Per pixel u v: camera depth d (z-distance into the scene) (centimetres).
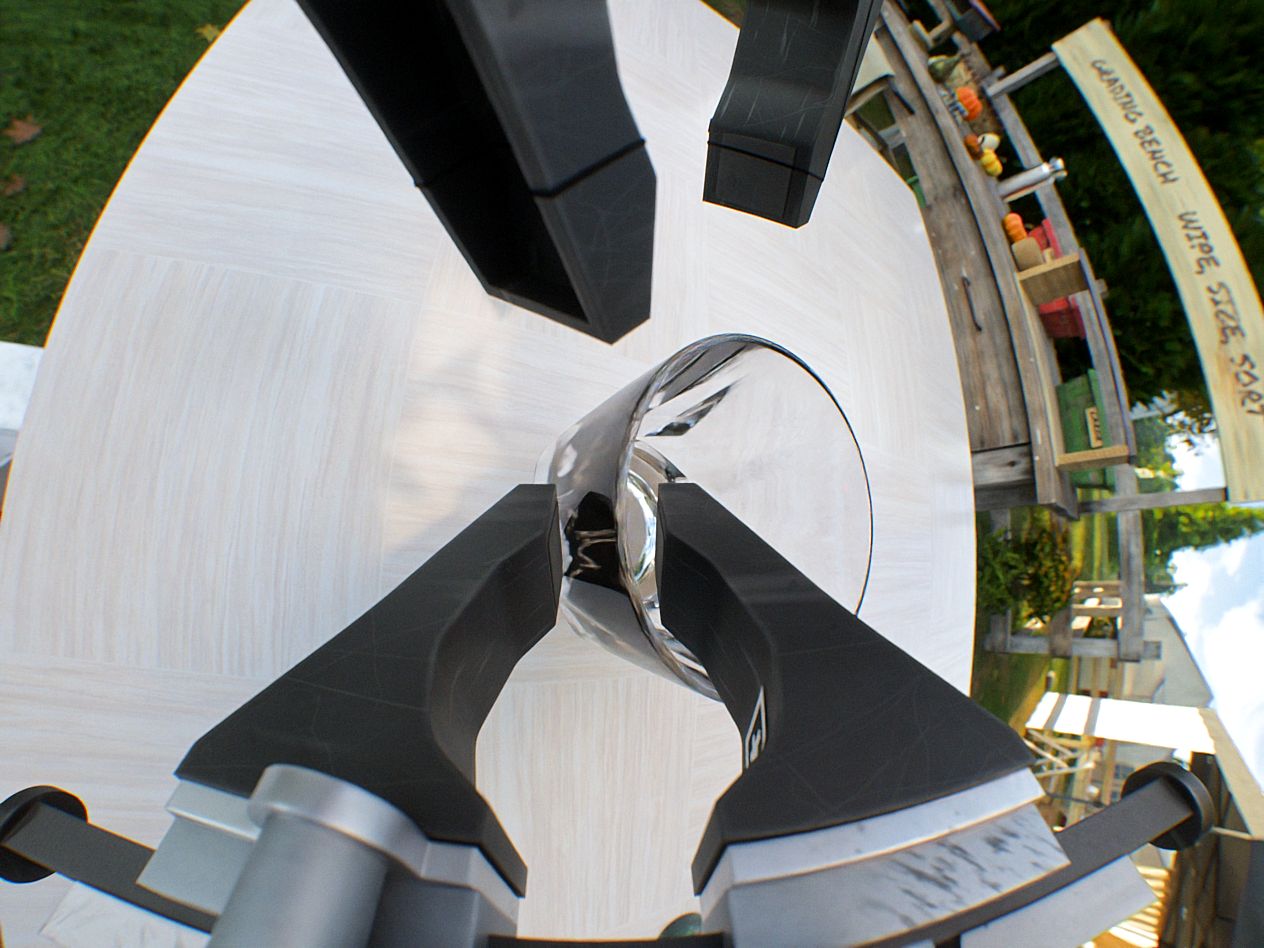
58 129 39.8
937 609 37.7
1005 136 281.6
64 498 8.1
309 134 13.1
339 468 13.8
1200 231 63.4
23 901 5.2
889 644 5.8
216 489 11.3
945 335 48.5
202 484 11.0
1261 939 87.1
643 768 18.9
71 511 8.3
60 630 7.6
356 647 5.5
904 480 35.3
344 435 14.0
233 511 11.6
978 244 78.9
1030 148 215.1
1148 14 151.2
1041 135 261.0
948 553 40.2
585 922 16.0
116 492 9.2
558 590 10.1
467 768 5.9
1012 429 73.8
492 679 7.6
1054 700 386.7
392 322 15.2
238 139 11.5
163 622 9.7
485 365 17.1
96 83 42.9
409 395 15.4
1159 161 68.9
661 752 19.5
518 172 5.1
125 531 9.3
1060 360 272.6
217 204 11.2
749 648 6.7
